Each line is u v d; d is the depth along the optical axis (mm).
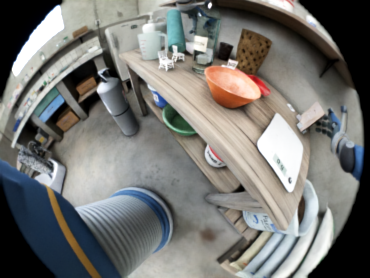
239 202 320
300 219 202
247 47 262
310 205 194
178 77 322
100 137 1051
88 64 922
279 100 332
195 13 213
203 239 639
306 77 178
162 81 307
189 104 257
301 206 243
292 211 125
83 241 83
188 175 913
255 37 199
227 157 214
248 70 353
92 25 429
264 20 145
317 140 242
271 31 173
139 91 897
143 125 1142
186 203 798
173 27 354
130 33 693
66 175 776
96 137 1049
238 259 391
